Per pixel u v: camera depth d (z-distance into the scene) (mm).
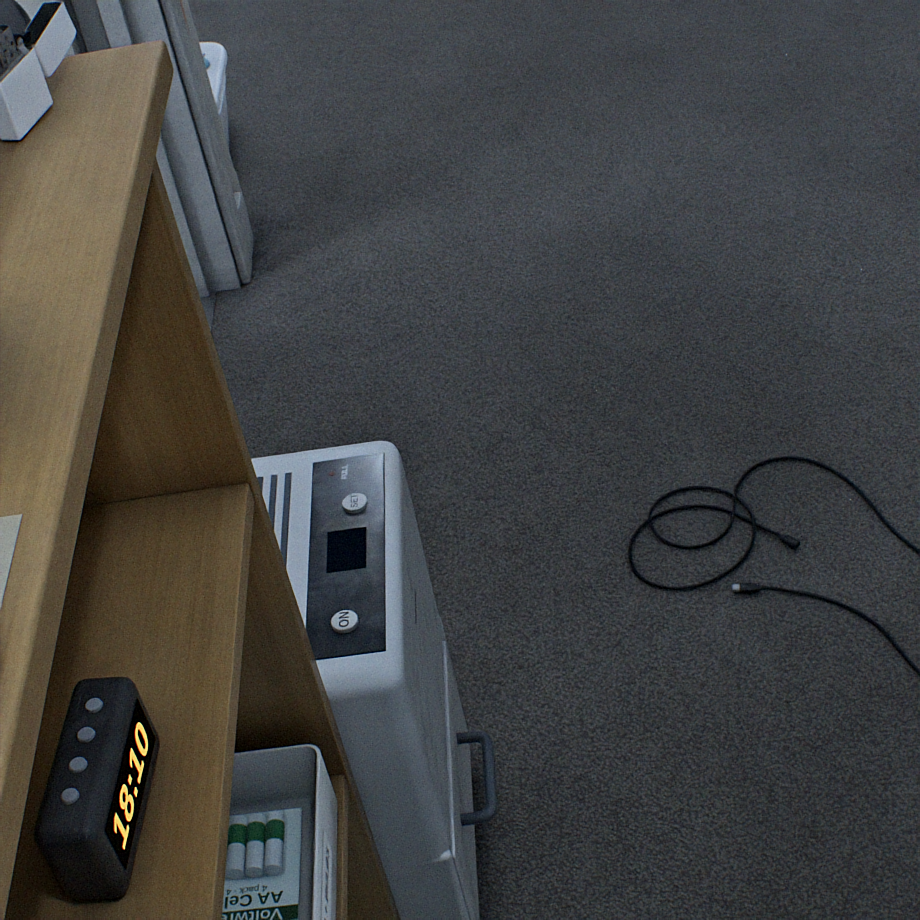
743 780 1692
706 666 1817
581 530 2012
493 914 1617
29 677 531
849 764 1685
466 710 1823
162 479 1058
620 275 2404
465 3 3176
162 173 2376
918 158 2519
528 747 1770
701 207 2507
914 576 1868
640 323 2309
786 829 1638
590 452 2118
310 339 2404
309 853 1218
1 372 658
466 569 1992
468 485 2107
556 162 2671
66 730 840
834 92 2708
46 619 556
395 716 1267
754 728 1741
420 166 2729
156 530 1041
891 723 1716
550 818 1694
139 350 986
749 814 1659
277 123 2923
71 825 791
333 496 1401
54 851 795
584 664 1847
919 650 1785
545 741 1773
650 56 2897
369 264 2529
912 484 1981
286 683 1199
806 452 2054
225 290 2538
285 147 2851
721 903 1585
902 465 2009
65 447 614
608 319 2327
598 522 2018
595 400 2196
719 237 2439
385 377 2306
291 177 2769
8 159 797
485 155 2723
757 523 1965
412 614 1369
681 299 2336
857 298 2276
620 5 3067
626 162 2638
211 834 851
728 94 2754
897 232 2380
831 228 2412
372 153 2787
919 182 2469
